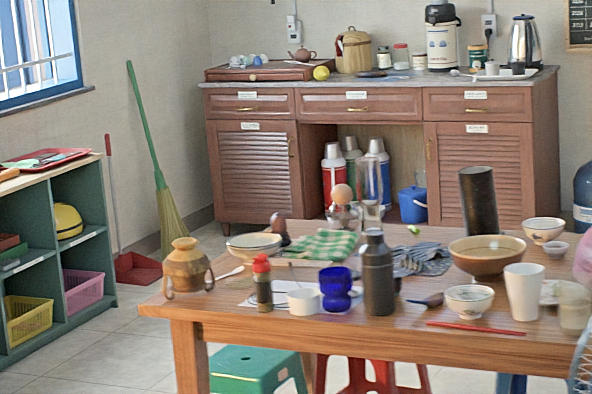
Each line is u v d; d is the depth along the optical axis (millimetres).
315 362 3864
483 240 3208
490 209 3431
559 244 3279
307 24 6525
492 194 3432
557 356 2740
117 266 5965
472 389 4296
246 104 6241
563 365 2739
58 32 5733
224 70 6273
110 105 5968
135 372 4711
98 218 5419
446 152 5820
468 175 3409
